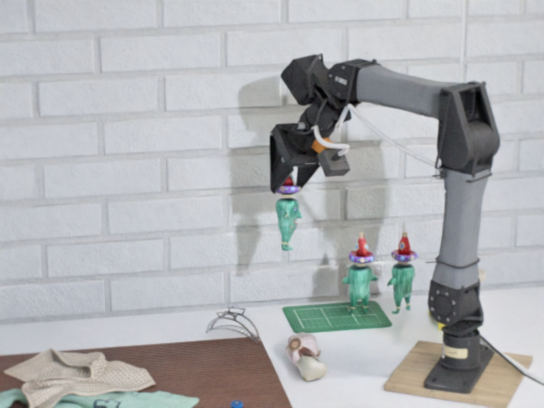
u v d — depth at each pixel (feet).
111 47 8.694
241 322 8.694
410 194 9.290
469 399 7.562
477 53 9.107
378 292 9.442
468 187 7.491
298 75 8.112
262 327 8.615
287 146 8.219
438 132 7.475
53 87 8.701
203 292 9.231
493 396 7.559
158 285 9.165
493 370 7.880
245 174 9.061
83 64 8.695
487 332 8.514
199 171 9.004
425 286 9.488
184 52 8.780
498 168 9.347
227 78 8.872
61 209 8.919
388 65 9.044
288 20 8.840
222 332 8.544
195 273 9.200
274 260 9.256
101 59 8.705
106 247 9.036
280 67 8.927
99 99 8.769
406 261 8.676
